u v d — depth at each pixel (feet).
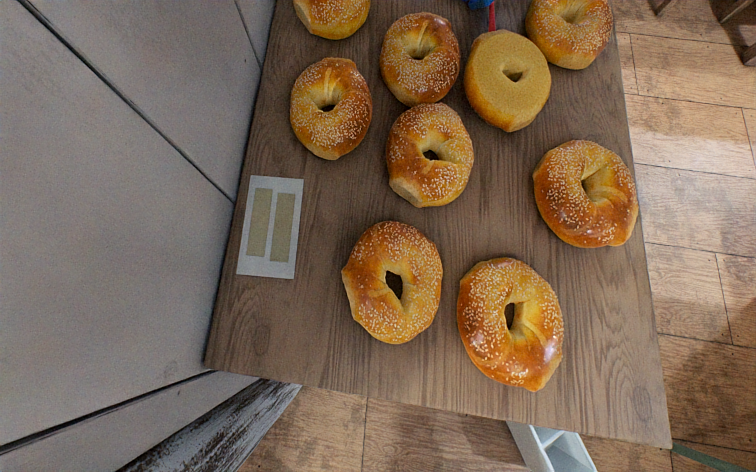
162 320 0.841
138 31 0.666
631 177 1.106
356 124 1.169
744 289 3.977
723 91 4.700
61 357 0.557
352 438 3.610
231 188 1.197
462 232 1.173
